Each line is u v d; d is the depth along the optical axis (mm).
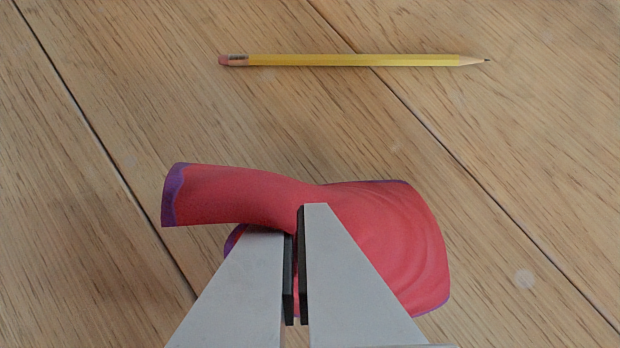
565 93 232
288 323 87
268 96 246
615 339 194
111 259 225
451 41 247
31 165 246
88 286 221
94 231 230
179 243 224
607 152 220
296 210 105
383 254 140
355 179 227
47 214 235
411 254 158
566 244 208
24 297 222
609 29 241
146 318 214
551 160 221
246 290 81
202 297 79
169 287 218
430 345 66
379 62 240
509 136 227
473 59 236
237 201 97
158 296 217
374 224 139
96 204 235
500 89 236
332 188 154
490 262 208
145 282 220
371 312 75
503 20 249
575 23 244
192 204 97
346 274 84
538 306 201
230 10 267
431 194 221
